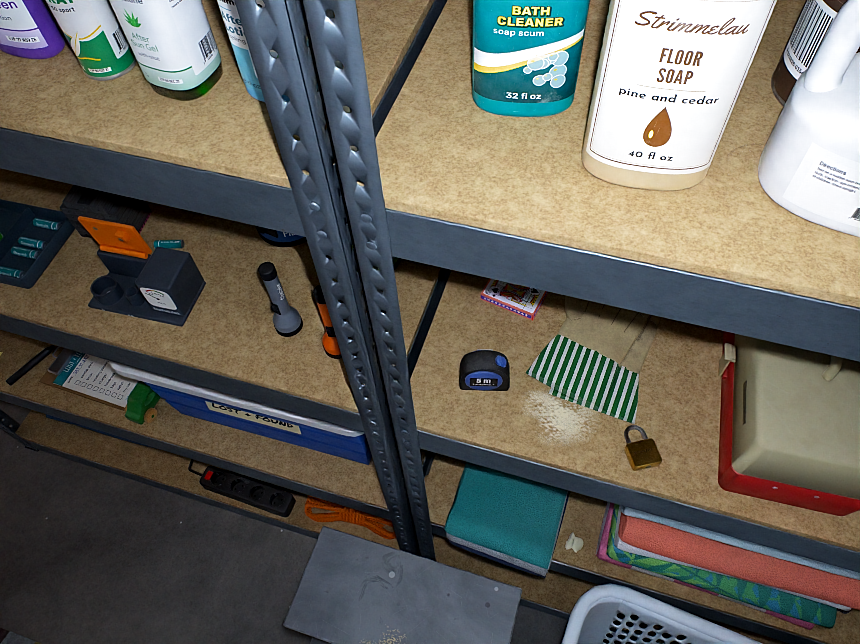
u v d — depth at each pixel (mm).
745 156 584
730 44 446
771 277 513
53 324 1085
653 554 1153
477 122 622
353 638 1203
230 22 582
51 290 1123
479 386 967
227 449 1435
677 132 509
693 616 1145
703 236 537
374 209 585
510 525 1240
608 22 473
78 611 1727
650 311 585
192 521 1843
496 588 1239
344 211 629
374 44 694
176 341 1056
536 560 1206
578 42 562
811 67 491
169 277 1022
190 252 1155
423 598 1235
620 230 544
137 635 1690
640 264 541
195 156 614
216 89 665
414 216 579
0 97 673
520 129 615
